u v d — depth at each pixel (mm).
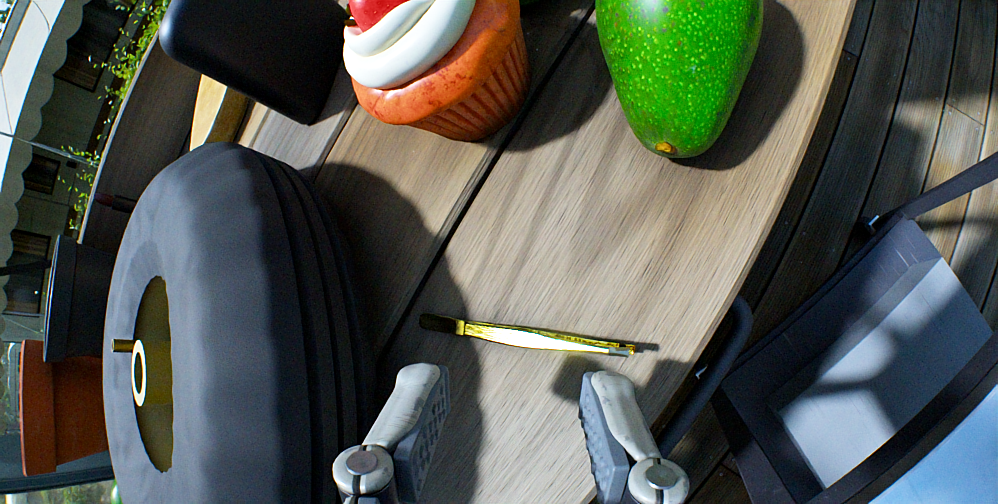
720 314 112
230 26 151
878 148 721
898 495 112
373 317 169
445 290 155
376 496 57
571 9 158
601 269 131
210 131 256
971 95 599
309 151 218
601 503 68
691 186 123
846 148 761
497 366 139
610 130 139
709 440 781
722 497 732
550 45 158
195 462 85
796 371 568
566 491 119
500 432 133
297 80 198
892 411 406
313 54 204
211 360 93
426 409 79
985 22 575
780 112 113
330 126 213
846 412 442
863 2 771
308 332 115
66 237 223
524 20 168
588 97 146
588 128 143
